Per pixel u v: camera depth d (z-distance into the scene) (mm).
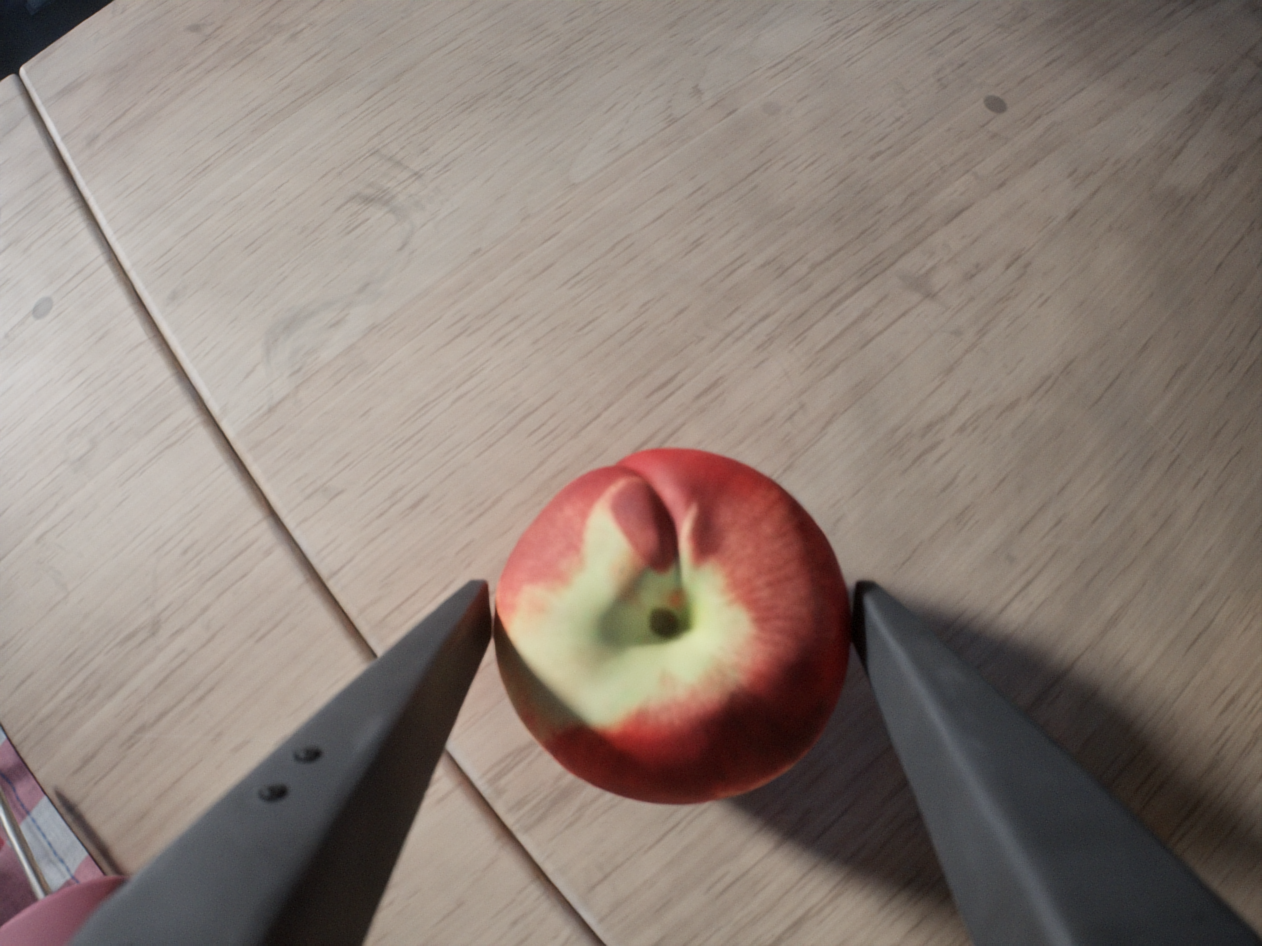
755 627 145
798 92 261
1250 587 206
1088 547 211
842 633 152
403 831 108
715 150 253
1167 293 236
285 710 200
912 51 268
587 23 272
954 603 207
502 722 199
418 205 248
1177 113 262
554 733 147
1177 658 201
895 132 255
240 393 228
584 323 233
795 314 234
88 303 240
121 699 201
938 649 130
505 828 194
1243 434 221
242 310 237
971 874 91
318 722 110
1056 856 78
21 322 239
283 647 205
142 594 210
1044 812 86
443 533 215
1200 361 229
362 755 102
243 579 211
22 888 183
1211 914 66
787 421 223
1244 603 205
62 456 223
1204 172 253
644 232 243
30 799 190
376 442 223
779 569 149
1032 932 73
